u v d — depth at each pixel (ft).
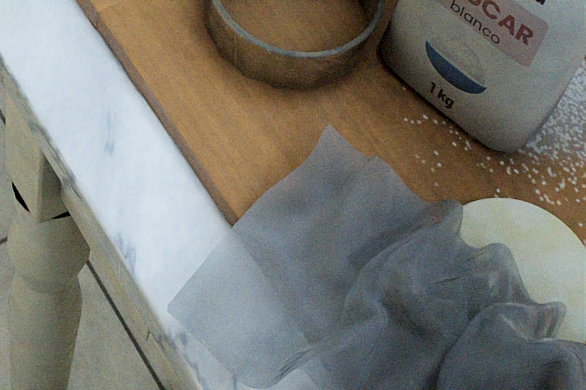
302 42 2.675
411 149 2.575
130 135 2.649
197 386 2.444
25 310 3.713
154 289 2.512
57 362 3.970
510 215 2.505
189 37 2.676
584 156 2.574
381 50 2.640
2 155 5.533
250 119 2.598
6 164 3.253
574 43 2.274
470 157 2.570
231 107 2.609
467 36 2.403
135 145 2.639
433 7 2.421
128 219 2.572
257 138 2.581
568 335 2.401
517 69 2.363
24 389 4.175
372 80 2.640
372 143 2.580
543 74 2.345
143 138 2.646
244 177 2.545
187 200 2.590
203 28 2.685
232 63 2.650
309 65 2.562
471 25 2.377
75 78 2.702
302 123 2.596
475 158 2.569
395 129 2.593
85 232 3.074
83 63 2.717
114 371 5.146
